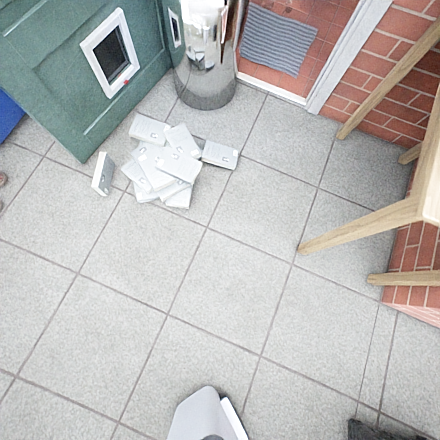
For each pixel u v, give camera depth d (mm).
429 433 1013
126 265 1096
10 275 1055
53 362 985
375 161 1314
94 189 1174
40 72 815
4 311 1020
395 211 567
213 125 1305
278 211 1207
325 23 1534
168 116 1303
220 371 1014
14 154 1191
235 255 1139
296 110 1363
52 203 1144
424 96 1073
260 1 1545
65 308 1036
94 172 1195
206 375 1007
